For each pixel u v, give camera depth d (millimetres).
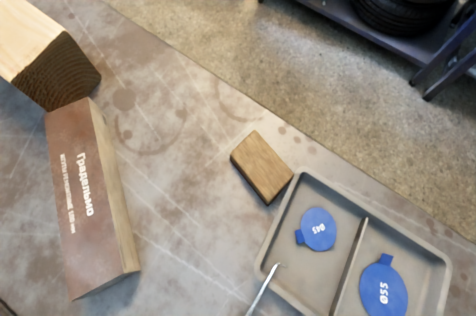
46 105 317
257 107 359
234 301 281
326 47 1484
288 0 1605
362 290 277
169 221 309
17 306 281
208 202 316
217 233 304
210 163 333
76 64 328
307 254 292
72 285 246
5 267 294
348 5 1376
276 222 286
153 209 314
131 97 366
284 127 349
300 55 1467
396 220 308
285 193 319
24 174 330
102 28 408
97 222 265
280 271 287
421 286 281
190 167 331
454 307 277
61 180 280
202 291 284
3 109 361
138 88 371
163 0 1613
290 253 293
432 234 302
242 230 305
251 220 309
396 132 1306
